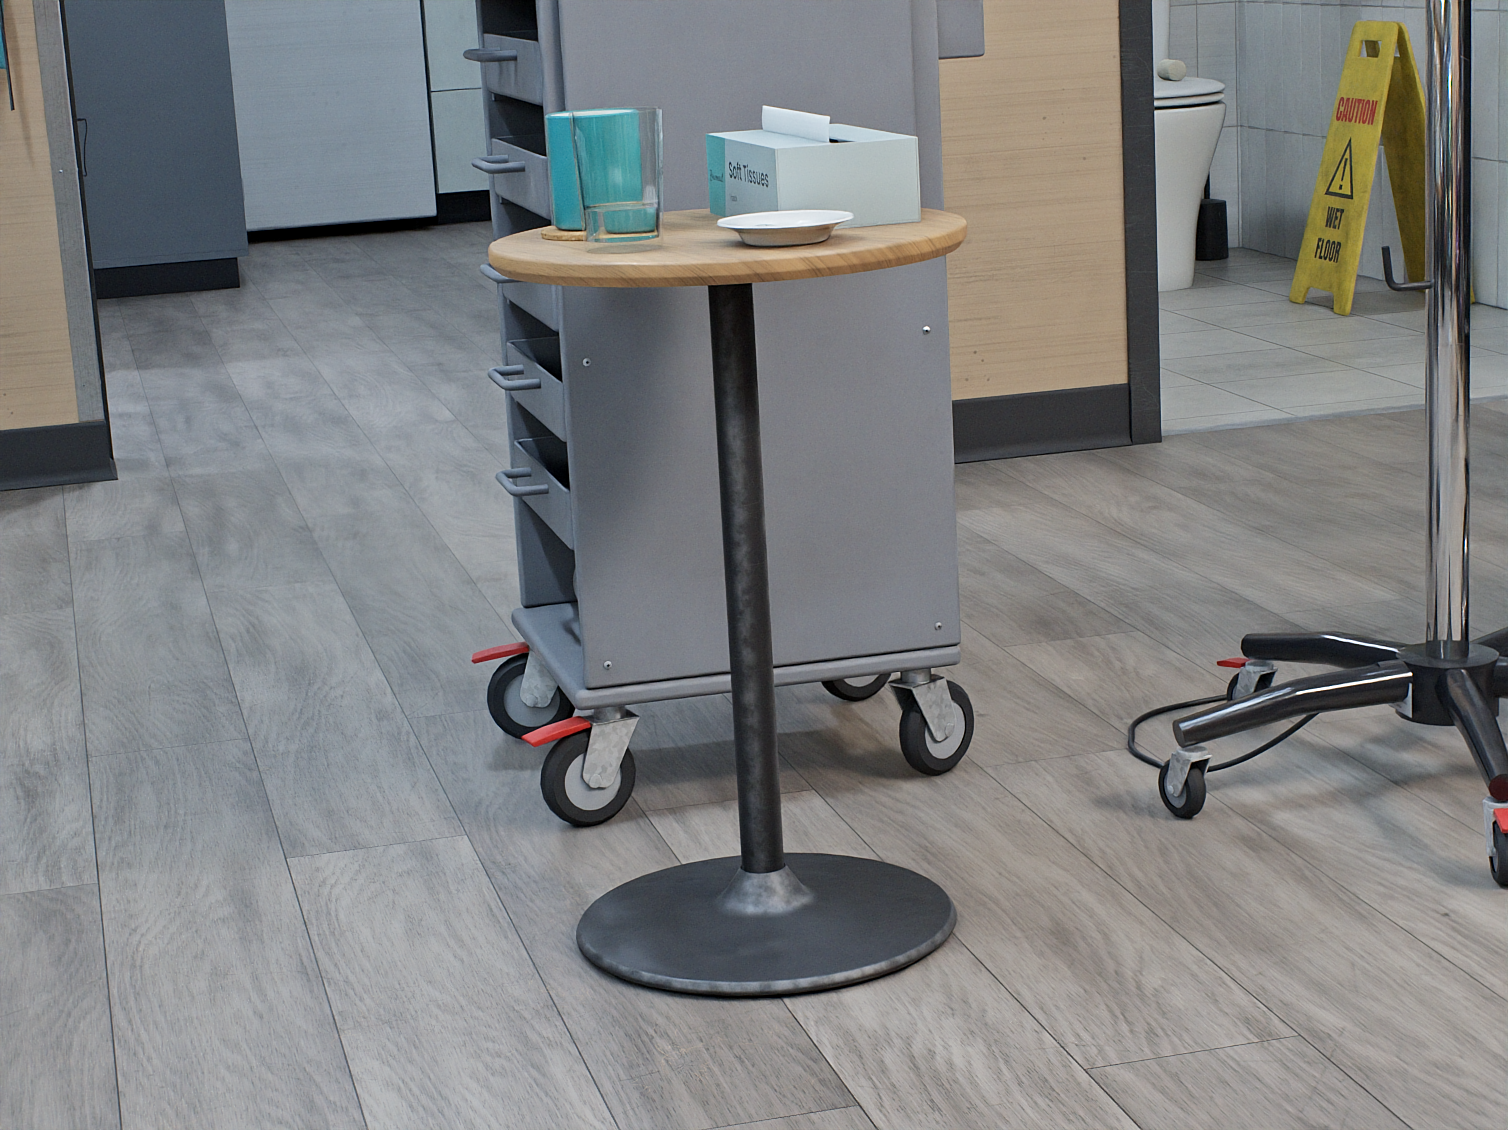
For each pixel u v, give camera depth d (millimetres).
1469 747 2560
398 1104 2164
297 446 5014
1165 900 2510
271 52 8330
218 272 7370
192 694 3387
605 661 2749
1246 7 6868
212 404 5528
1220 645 3347
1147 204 4514
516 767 3018
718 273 2159
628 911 2498
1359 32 5916
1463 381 2673
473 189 8645
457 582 3894
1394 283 2652
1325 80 6492
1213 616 3483
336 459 4868
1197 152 6249
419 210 8535
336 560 4075
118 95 7210
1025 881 2579
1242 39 6911
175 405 5541
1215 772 2866
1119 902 2511
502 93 2858
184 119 7264
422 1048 2271
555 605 3103
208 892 2674
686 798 2879
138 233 7294
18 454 4753
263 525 4349
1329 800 2758
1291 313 5918
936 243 2246
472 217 8738
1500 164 5758
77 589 3982
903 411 2772
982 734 3043
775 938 2401
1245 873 2567
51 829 2894
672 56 2630
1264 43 6794
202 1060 2271
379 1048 2275
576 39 2604
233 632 3682
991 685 3231
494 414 5231
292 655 3546
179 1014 2372
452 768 3028
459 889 2643
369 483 4637
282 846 2798
